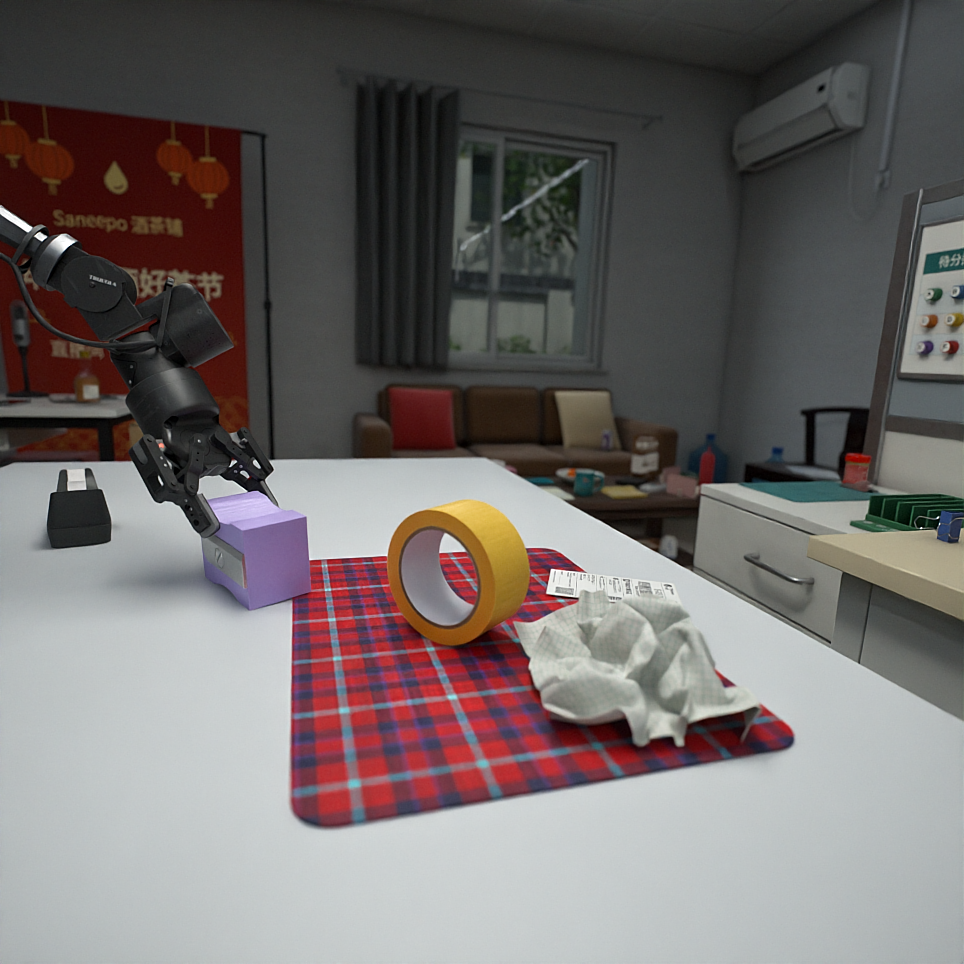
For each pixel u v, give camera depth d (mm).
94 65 3096
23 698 403
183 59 3187
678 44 3633
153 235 3054
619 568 703
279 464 1280
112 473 1129
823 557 654
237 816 308
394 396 3474
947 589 526
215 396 3275
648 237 4023
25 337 2132
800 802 332
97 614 534
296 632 508
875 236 3176
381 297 3621
